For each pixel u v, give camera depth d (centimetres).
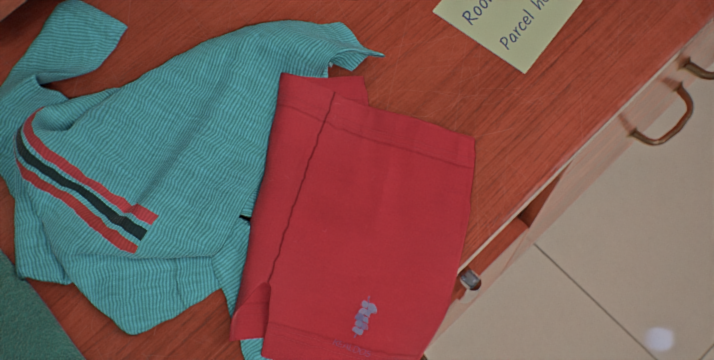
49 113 64.6
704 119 154.9
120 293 62.1
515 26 68.4
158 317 61.9
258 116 66.3
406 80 67.5
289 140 64.2
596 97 66.3
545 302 146.2
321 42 63.9
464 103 66.7
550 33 68.1
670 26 67.9
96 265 62.6
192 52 66.9
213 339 62.0
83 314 63.0
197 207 62.3
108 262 62.9
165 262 63.3
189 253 61.7
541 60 67.5
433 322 62.5
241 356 61.5
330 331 61.2
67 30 69.2
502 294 146.9
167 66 66.6
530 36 68.1
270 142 64.4
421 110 66.7
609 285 146.6
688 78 126.4
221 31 69.5
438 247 63.0
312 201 63.2
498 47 67.9
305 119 64.8
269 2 70.1
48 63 68.9
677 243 148.2
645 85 67.6
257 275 60.6
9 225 65.3
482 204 64.1
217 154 64.7
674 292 145.7
